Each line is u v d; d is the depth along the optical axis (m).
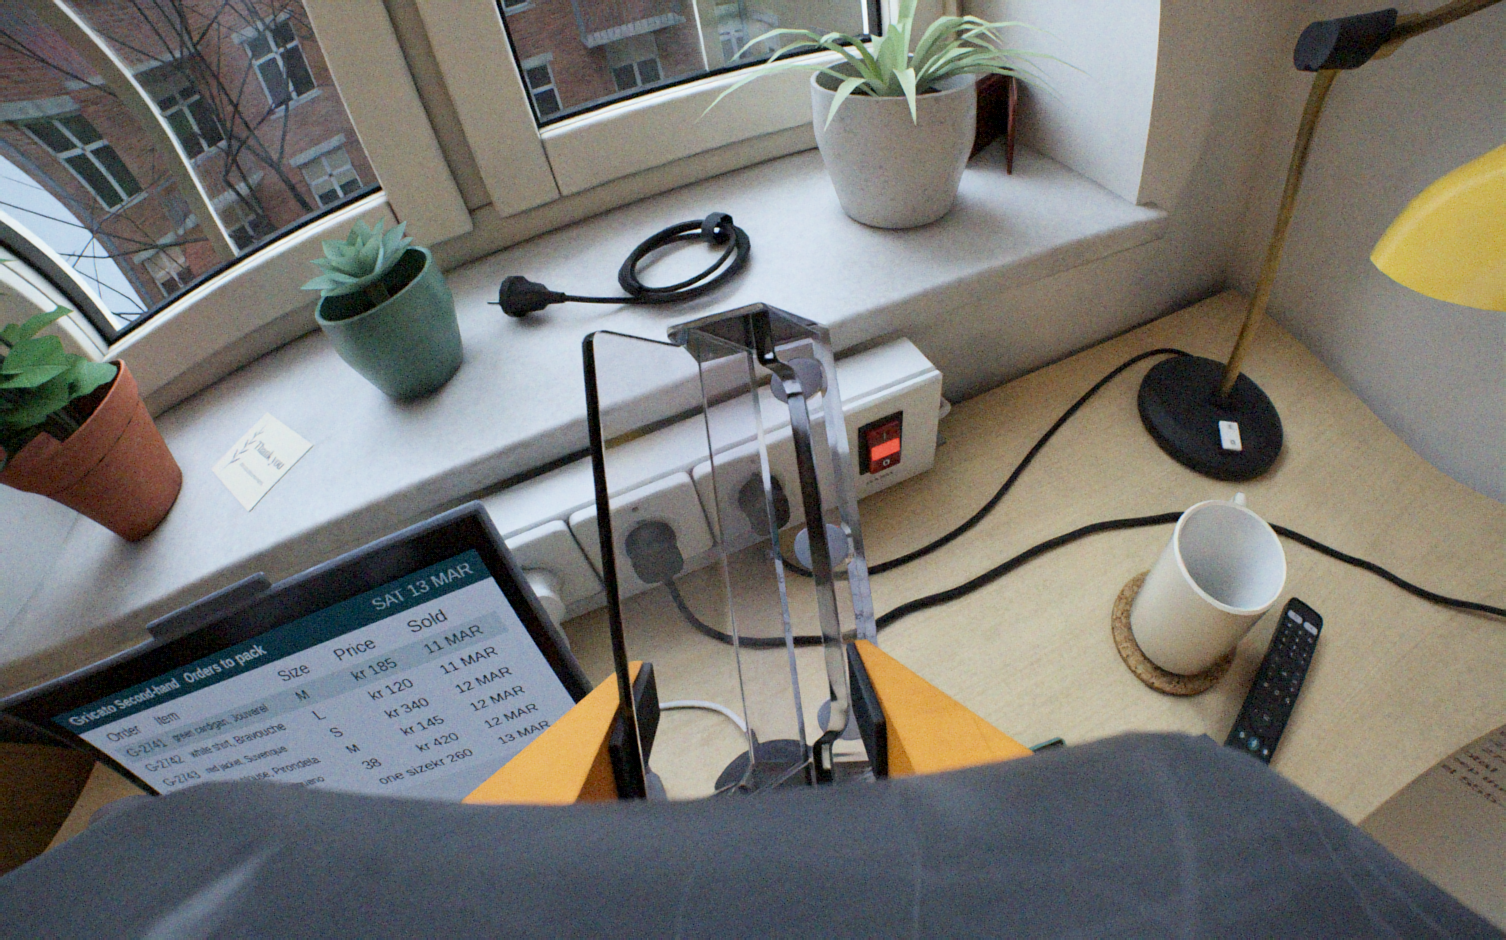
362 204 0.514
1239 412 0.468
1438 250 0.142
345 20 0.385
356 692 0.278
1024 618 0.416
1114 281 0.564
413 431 0.436
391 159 0.483
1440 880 0.306
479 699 0.301
